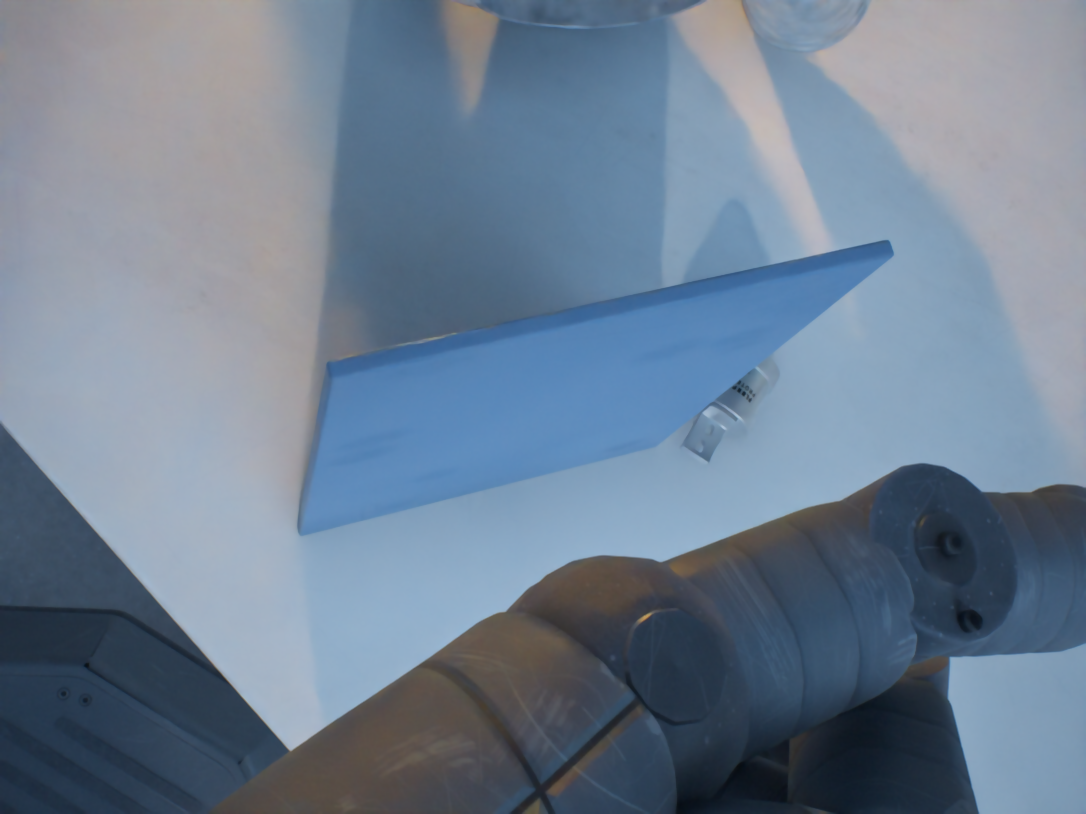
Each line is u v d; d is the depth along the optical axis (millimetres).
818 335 562
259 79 537
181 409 497
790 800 153
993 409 572
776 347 406
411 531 504
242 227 520
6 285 495
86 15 528
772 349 407
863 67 602
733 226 567
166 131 523
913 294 578
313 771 113
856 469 551
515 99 560
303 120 537
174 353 502
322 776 112
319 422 338
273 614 485
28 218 503
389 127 544
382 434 365
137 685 939
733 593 137
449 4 564
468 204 543
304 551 494
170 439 493
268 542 492
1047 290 593
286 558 491
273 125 533
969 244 590
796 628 138
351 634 490
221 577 485
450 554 505
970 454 564
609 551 519
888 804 136
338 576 494
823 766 149
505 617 131
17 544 1184
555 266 544
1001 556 154
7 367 487
